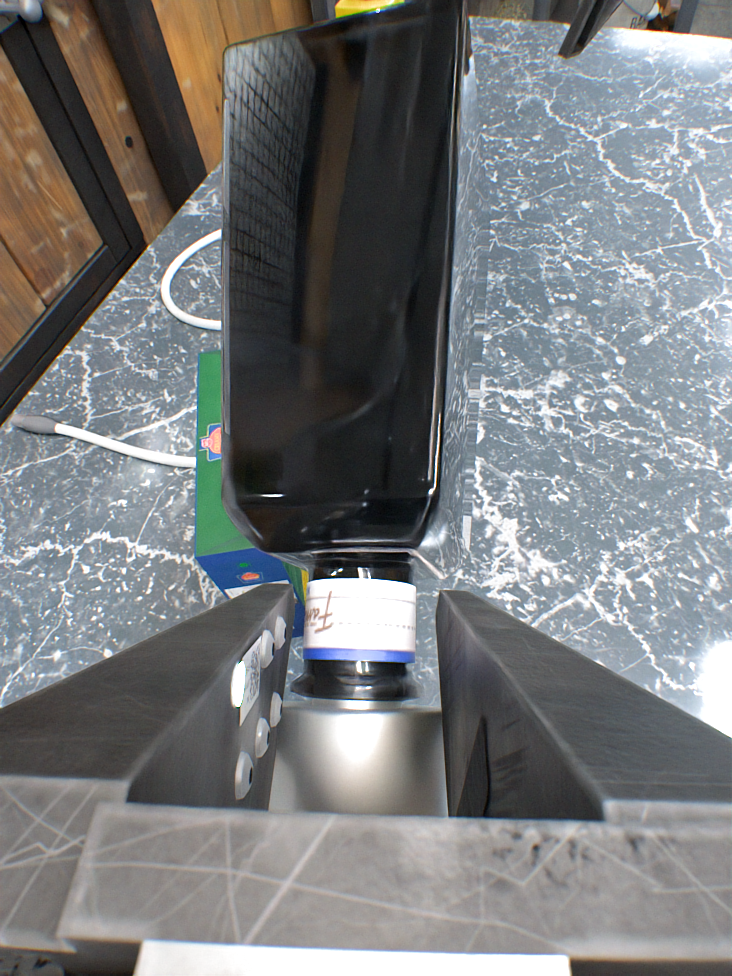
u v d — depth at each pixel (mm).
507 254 557
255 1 909
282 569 303
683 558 394
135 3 695
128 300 573
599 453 440
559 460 440
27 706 56
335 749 113
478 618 106
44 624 411
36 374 804
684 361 476
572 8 2057
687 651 364
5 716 53
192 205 642
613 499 420
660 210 571
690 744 53
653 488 421
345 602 128
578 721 58
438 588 399
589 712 60
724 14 2337
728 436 437
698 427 443
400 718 116
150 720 54
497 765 74
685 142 623
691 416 449
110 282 885
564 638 375
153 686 63
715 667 357
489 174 622
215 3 830
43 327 789
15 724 52
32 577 430
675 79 688
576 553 402
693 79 685
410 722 117
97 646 400
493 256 557
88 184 793
